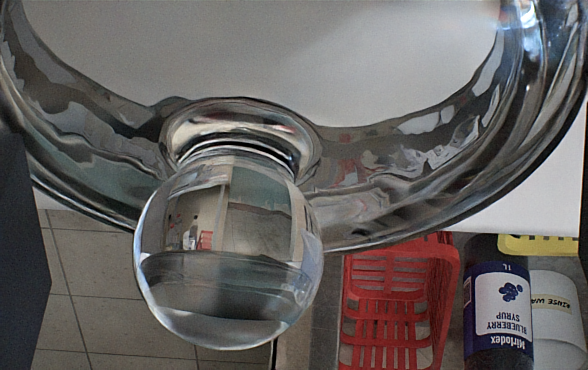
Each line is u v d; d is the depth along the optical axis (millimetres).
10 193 92
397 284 1622
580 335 1537
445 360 1716
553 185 315
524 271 1489
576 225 329
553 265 1569
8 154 94
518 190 318
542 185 316
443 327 1470
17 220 94
